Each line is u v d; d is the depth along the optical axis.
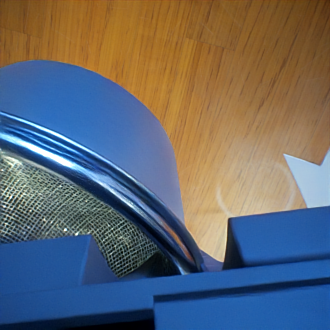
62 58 0.360
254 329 0.050
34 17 0.350
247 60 0.323
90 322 0.055
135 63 0.346
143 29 0.332
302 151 0.345
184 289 0.054
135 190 0.111
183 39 0.328
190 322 0.052
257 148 0.354
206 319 0.052
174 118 0.360
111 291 0.056
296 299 0.053
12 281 0.061
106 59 0.351
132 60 0.346
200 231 0.406
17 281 0.061
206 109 0.349
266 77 0.326
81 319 0.054
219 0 0.309
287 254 0.058
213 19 0.316
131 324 0.059
